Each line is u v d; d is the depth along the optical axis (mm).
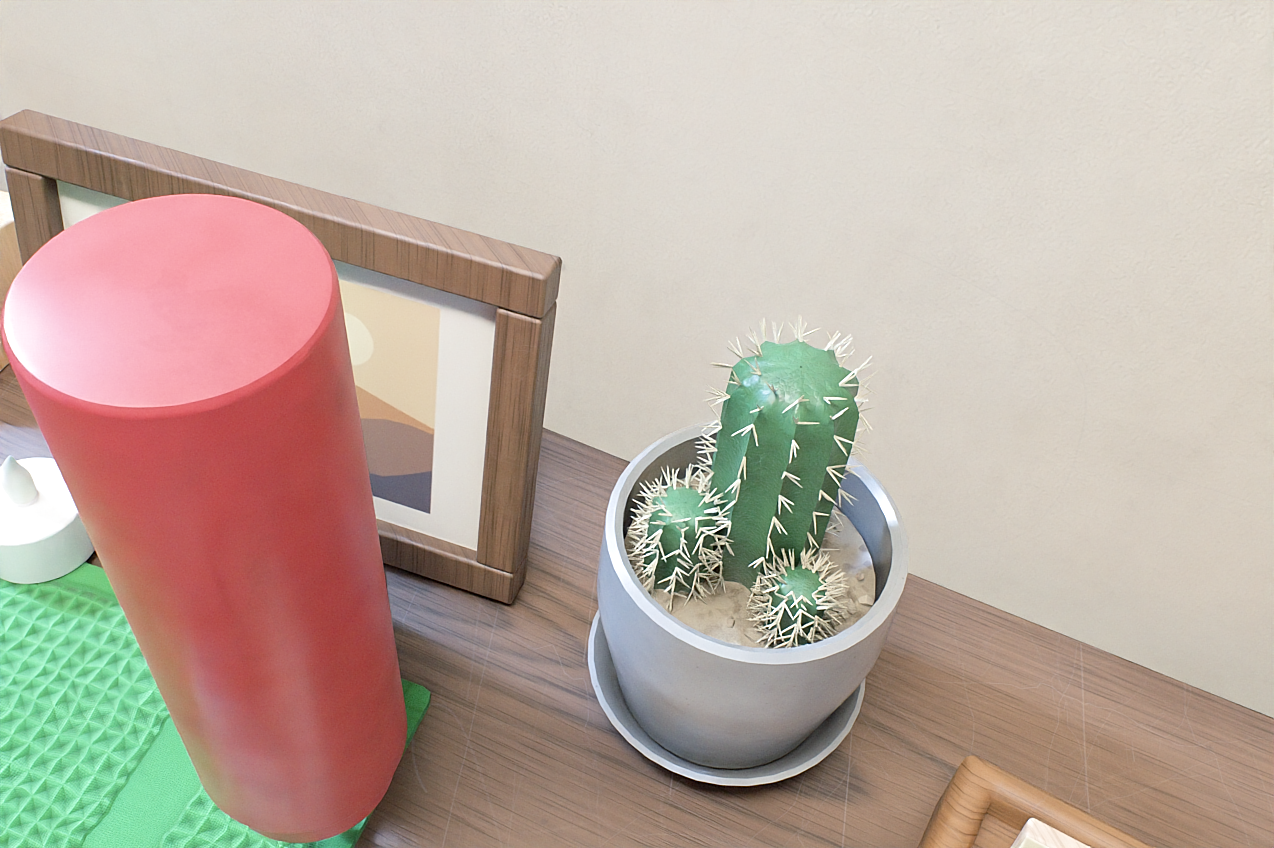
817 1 321
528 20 365
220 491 197
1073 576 428
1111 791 378
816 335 402
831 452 294
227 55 431
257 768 270
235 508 201
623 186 394
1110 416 373
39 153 359
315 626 237
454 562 401
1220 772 385
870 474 345
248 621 226
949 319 374
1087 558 419
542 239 427
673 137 372
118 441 185
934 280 367
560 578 417
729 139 364
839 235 370
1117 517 400
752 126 357
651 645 318
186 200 211
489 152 409
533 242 429
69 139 356
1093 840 332
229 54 430
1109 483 392
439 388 370
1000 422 394
